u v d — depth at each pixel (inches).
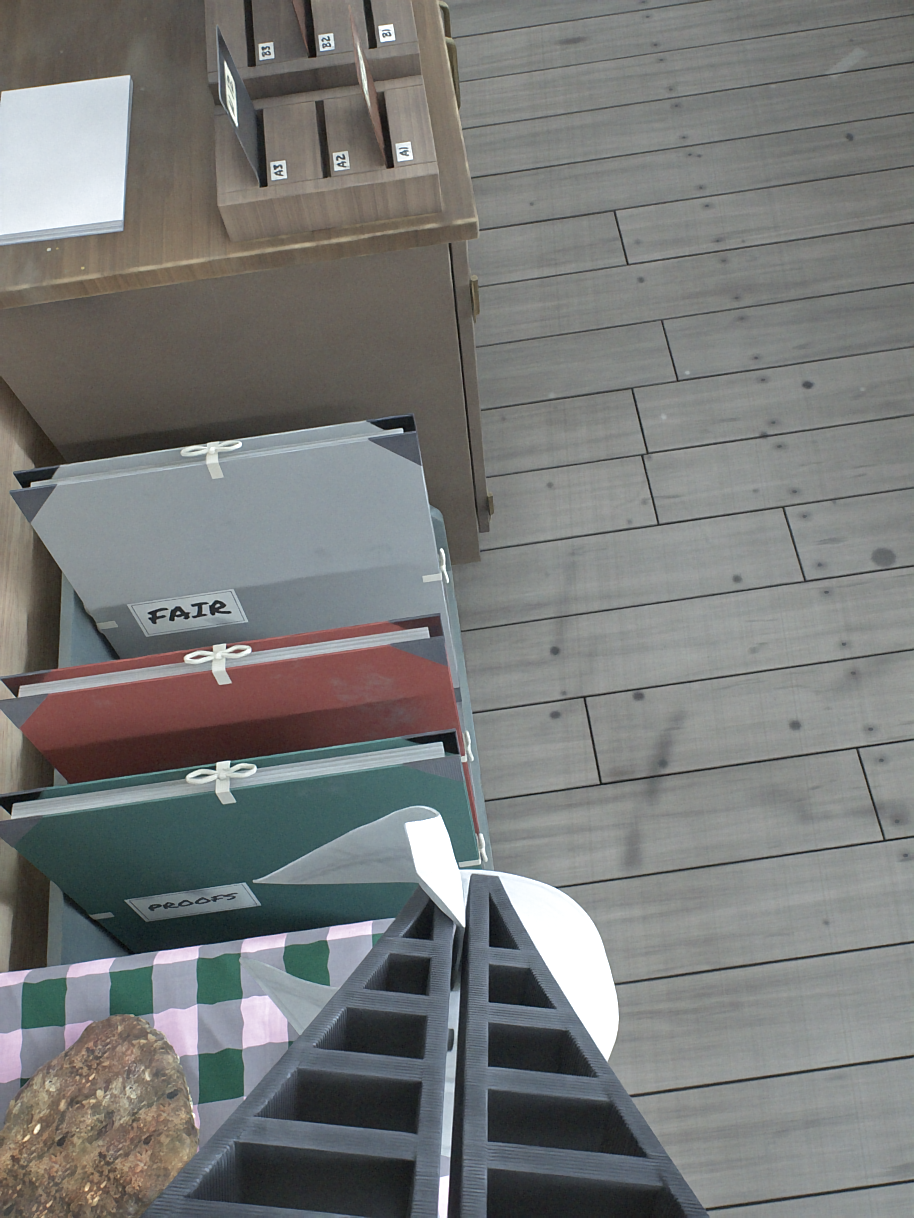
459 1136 4.34
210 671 37.62
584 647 64.40
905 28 85.33
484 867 55.14
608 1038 10.07
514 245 78.48
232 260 40.39
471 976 5.03
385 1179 4.15
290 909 45.47
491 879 5.74
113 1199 19.75
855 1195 51.24
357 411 50.79
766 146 80.90
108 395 47.23
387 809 38.33
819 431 69.76
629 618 65.01
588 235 78.40
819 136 80.96
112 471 42.54
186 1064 22.91
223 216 39.14
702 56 85.58
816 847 58.38
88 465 42.21
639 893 57.99
